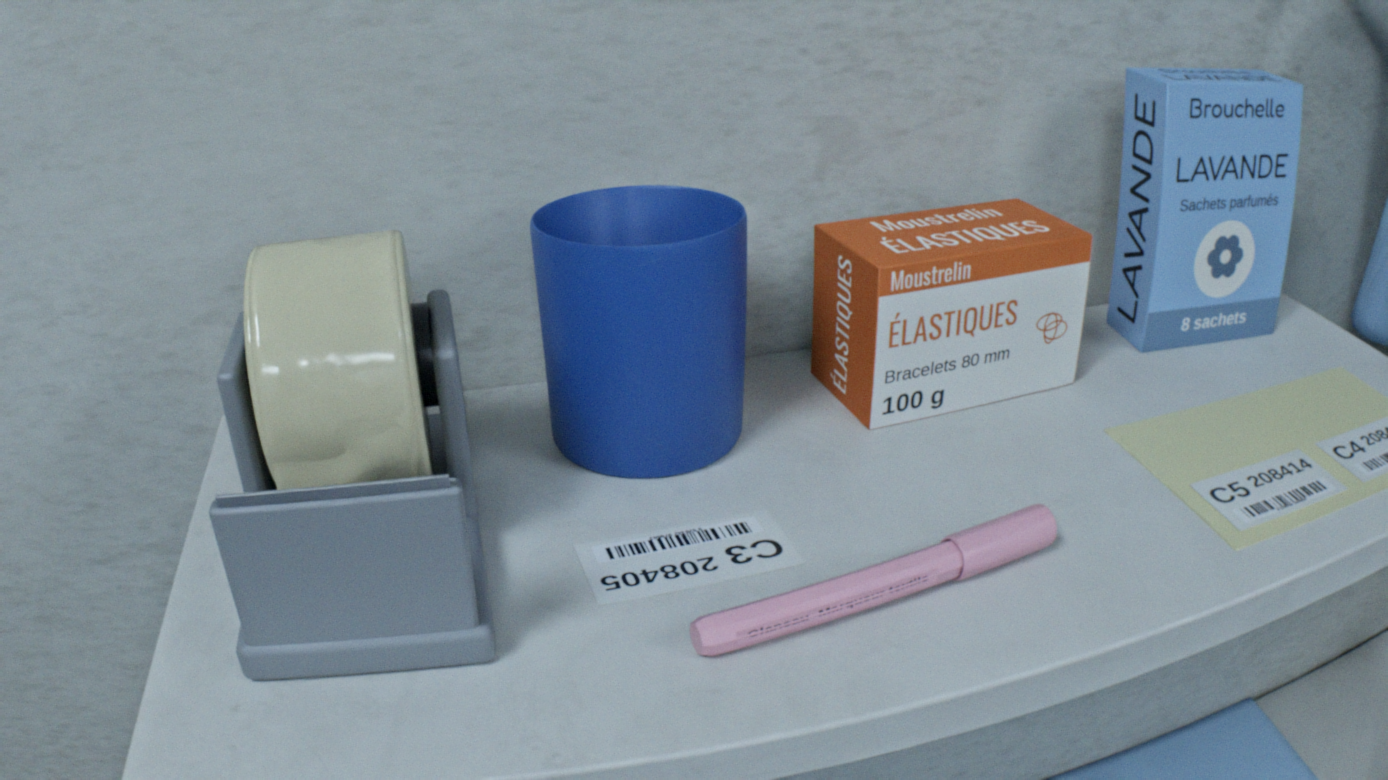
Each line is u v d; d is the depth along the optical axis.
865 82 0.444
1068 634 0.267
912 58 0.440
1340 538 0.264
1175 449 0.346
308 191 0.454
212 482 0.428
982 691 0.256
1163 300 0.418
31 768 0.582
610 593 0.330
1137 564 0.289
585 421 0.396
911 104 0.448
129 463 0.500
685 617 0.314
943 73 0.443
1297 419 0.342
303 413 0.324
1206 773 0.581
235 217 0.457
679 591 0.327
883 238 0.411
